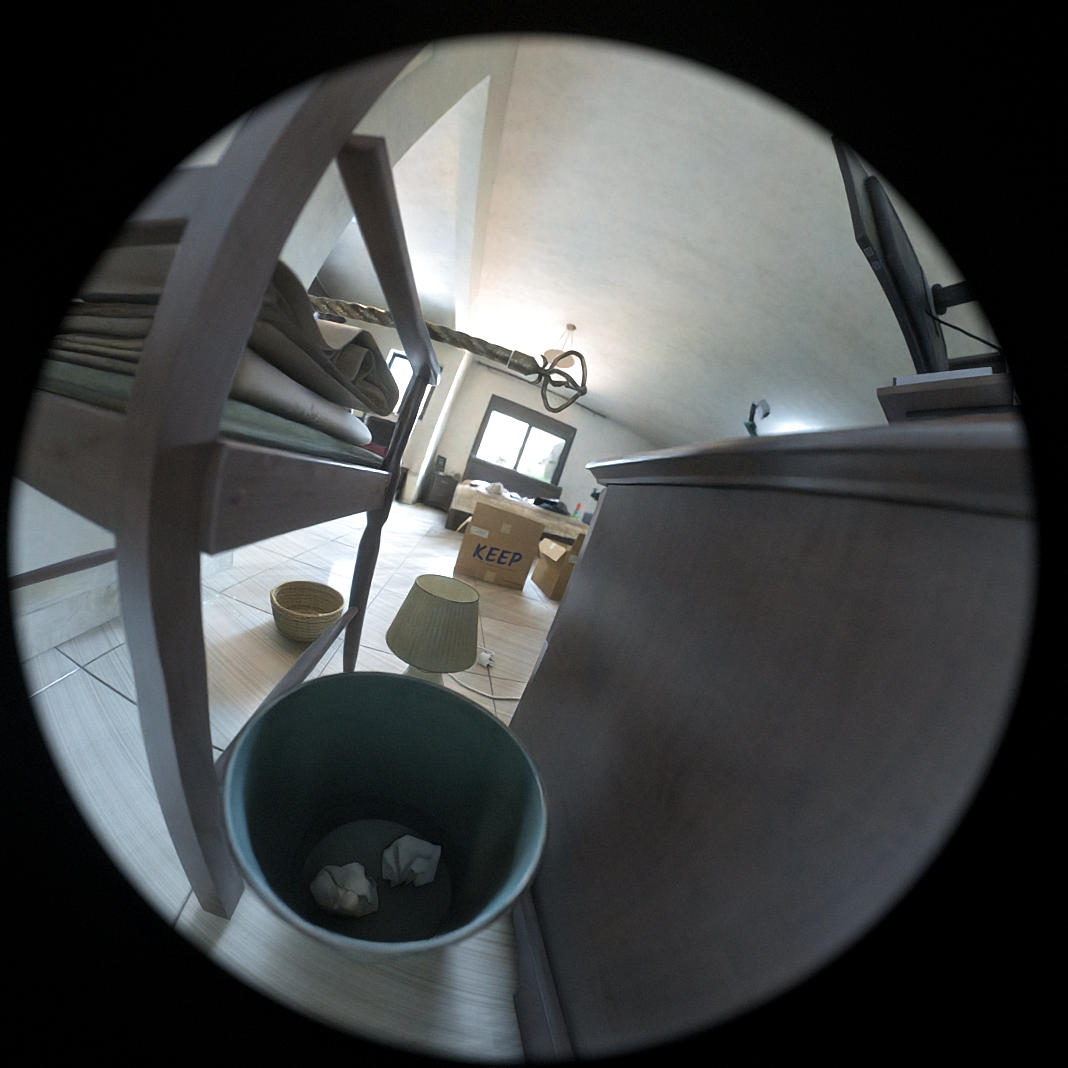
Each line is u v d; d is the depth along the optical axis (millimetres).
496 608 1268
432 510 4229
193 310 54
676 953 59
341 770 228
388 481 456
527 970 112
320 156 52
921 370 220
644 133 609
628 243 1473
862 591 74
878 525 71
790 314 1355
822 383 1773
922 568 51
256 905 101
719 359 2363
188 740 94
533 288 2378
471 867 198
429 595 435
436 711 261
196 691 107
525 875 106
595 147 778
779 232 824
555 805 218
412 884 199
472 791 240
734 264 1238
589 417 5222
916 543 55
